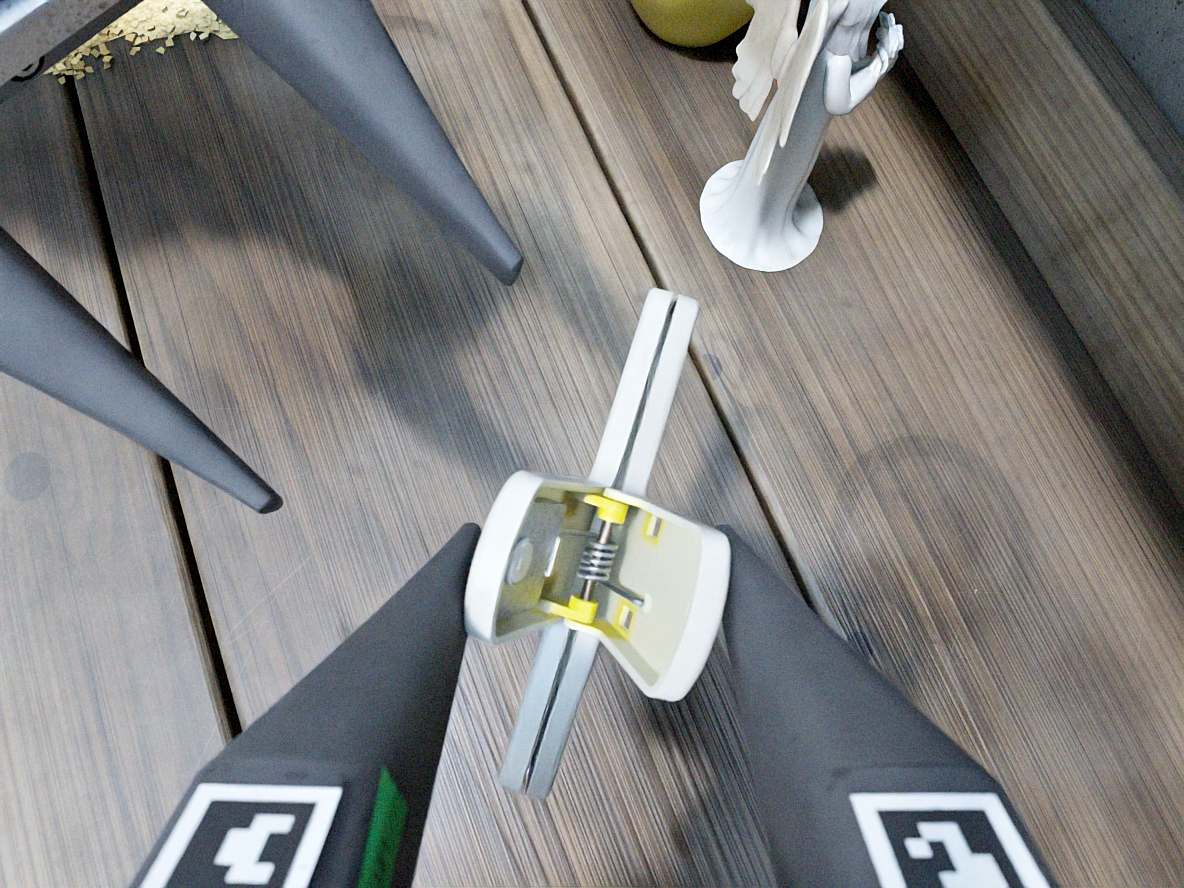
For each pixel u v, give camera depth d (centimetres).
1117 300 33.8
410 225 36.7
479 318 35.5
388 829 8.0
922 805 7.4
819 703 9.0
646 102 39.3
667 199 37.7
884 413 35.1
